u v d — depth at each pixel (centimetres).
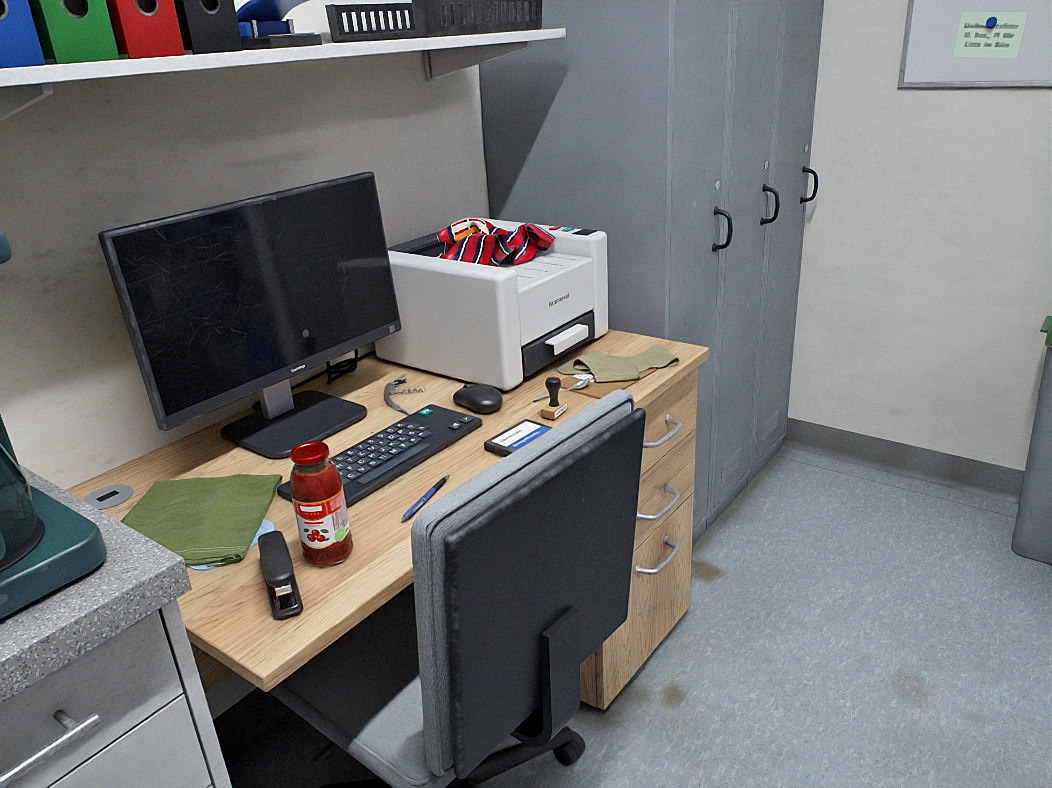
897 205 233.2
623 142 175.2
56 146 122.0
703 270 196.3
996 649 188.5
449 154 189.8
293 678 128.7
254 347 135.2
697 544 232.6
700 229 190.2
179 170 138.1
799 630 198.1
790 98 217.7
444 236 168.5
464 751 104.7
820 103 235.6
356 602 102.5
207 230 125.5
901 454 259.3
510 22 153.7
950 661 185.9
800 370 269.9
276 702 181.9
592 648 126.1
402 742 115.9
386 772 112.9
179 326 124.1
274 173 153.2
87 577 80.1
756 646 193.9
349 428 148.1
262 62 112.9
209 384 129.6
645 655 186.7
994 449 241.8
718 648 194.0
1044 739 165.1
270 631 98.4
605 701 174.0
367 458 134.1
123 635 83.1
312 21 152.8
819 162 241.8
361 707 122.0
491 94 191.3
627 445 113.7
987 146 214.6
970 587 208.8
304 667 130.2
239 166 147.0
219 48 107.6
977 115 213.4
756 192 212.5
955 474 251.2
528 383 162.0
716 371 216.4
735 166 198.5
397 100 173.6
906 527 234.2
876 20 219.3
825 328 259.4
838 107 233.1
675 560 189.1
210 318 128.1
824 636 195.7
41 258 123.6
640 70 166.9
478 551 92.7
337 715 121.6
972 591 207.4
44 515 83.6
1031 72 202.3
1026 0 197.7
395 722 118.8
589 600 119.8
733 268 210.9
